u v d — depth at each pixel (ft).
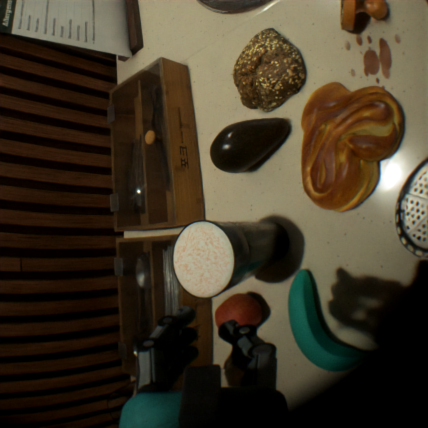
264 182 1.400
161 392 0.320
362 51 1.125
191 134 1.800
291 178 1.289
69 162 2.139
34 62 2.281
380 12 1.008
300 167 1.267
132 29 2.503
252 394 0.275
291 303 0.978
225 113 1.701
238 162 1.363
